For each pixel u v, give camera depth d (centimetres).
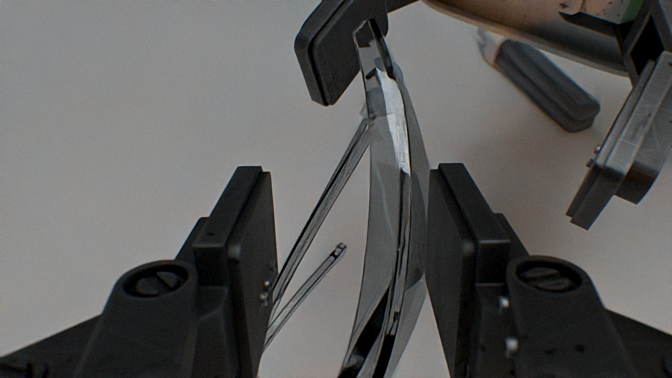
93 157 38.4
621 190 13.1
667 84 12.5
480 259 8.3
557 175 38.8
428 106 44.2
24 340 28.2
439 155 39.9
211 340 8.0
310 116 42.7
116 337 6.5
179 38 50.6
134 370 5.9
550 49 18.1
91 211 34.8
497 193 37.2
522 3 18.1
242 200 9.8
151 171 37.6
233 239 8.6
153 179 37.1
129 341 6.4
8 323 28.9
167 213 34.9
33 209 34.7
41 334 28.5
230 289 8.6
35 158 38.2
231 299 8.6
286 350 28.3
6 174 36.9
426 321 29.8
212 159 38.7
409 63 48.8
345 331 29.2
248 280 9.1
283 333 29.0
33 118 41.4
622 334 7.2
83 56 47.8
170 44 49.7
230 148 39.6
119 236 33.4
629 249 34.0
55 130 40.4
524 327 6.5
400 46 50.9
